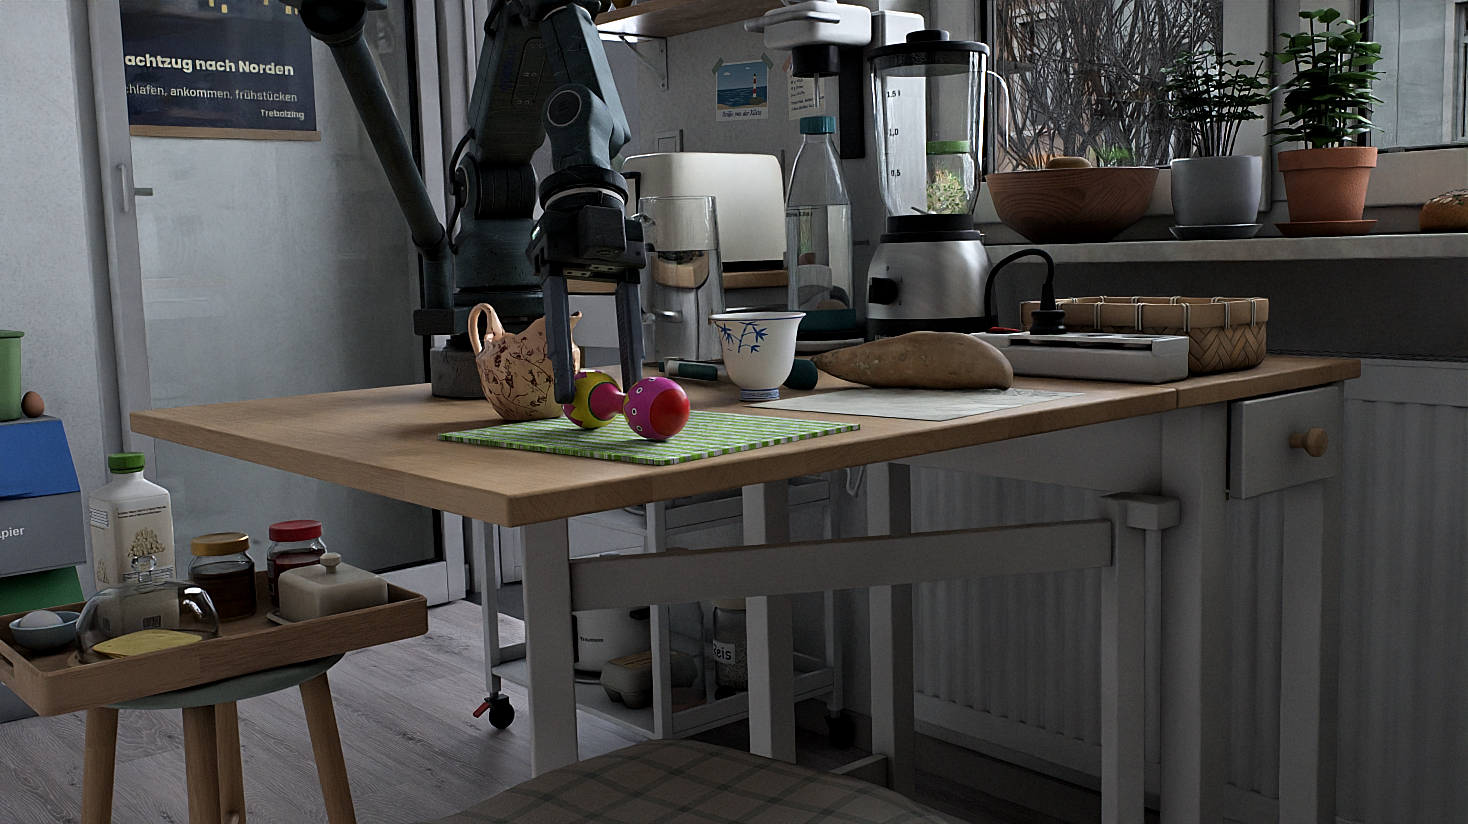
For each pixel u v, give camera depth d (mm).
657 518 2149
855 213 1834
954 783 2291
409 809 2248
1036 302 1509
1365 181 1623
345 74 1036
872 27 1779
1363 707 1636
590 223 1043
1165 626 1360
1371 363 1586
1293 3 1870
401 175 1158
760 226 2272
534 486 834
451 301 1303
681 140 2698
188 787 1478
